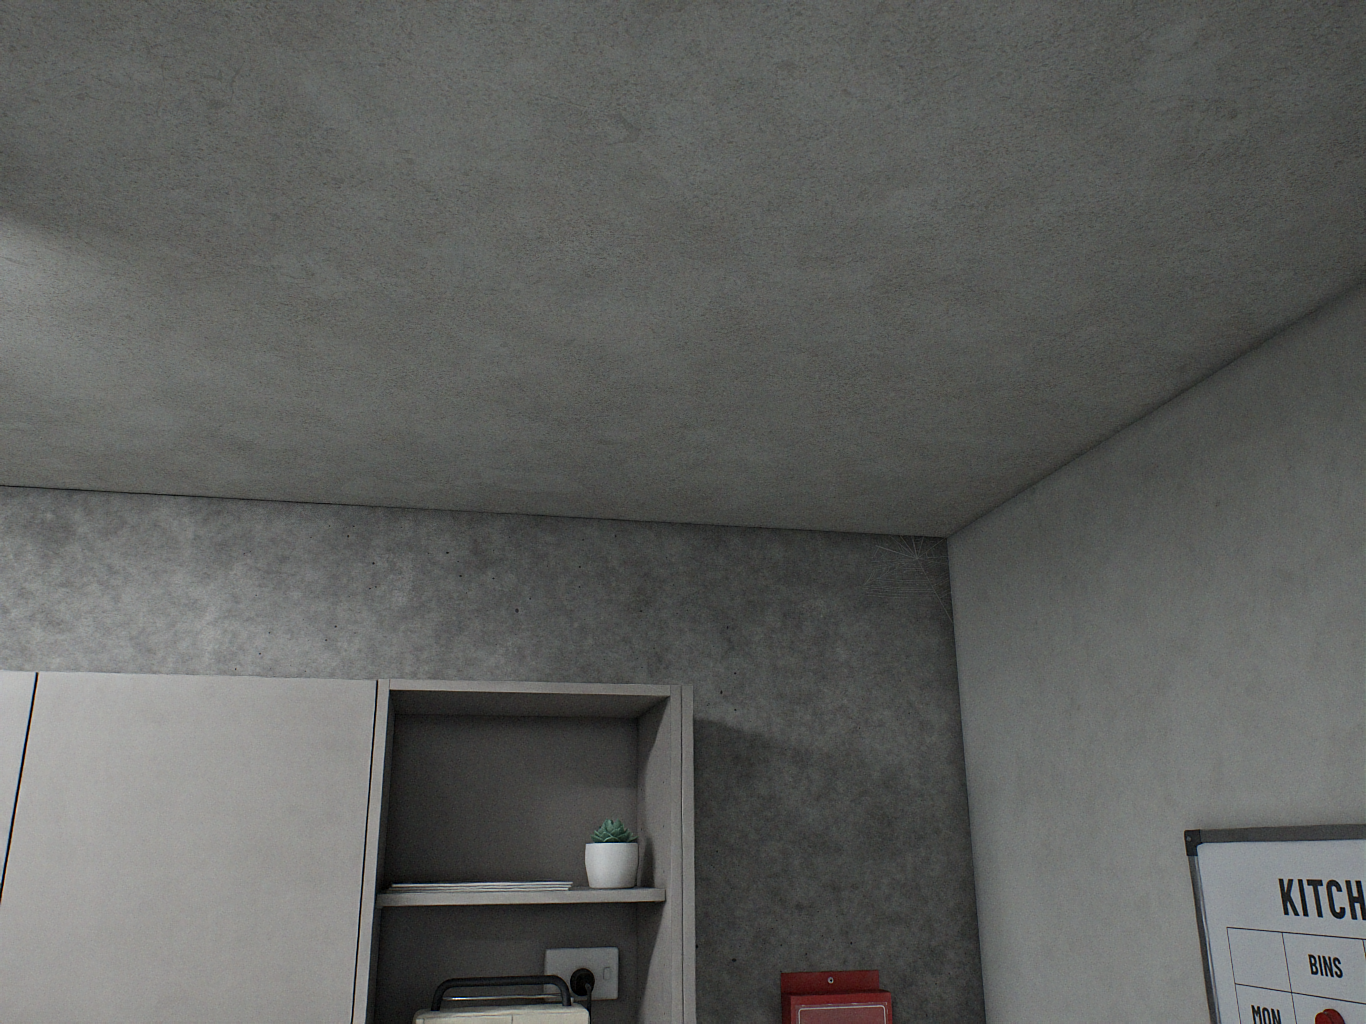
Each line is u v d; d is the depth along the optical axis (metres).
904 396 1.498
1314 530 1.254
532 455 1.705
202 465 1.736
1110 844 1.596
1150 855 1.506
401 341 1.325
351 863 1.498
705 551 2.060
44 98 0.898
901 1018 1.889
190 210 1.054
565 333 1.309
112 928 1.415
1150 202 1.056
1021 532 1.894
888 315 1.272
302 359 1.371
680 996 1.541
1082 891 1.658
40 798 1.440
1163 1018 1.461
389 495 1.887
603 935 1.807
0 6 0.801
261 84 0.884
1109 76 0.884
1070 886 1.689
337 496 1.890
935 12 0.815
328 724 1.544
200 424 1.572
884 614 2.101
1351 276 1.195
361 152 0.970
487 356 1.367
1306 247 1.137
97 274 1.168
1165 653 1.499
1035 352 1.370
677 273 1.177
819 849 1.943
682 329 1.302
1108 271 1.180
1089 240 1.120
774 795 1.954
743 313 1.265
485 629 1.929
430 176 1.005
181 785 1.481
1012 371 1.423
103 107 0.909
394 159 0.980
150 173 0.997
